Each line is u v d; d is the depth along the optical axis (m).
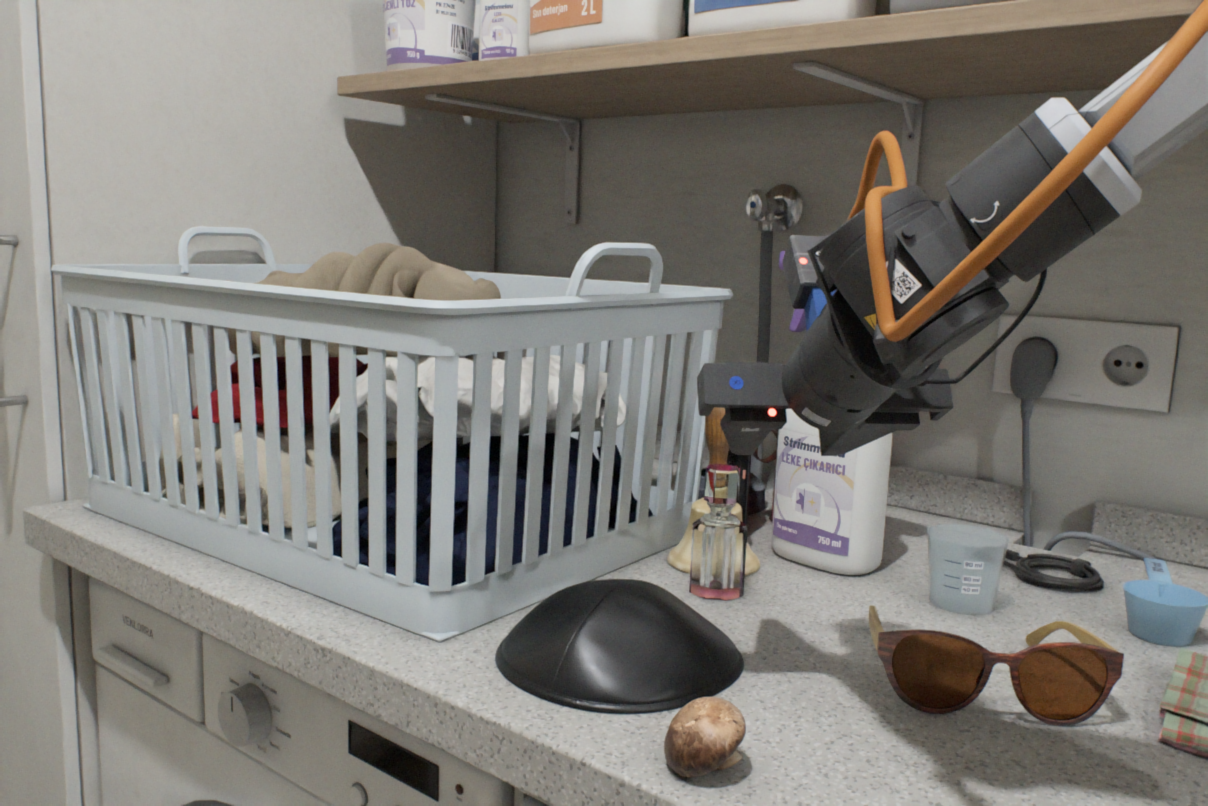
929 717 0.613
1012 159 0.420
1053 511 1.017
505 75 1.014
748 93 1.050
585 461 0.798
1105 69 0.842
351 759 0.775
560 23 0.986
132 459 0.917
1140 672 0.690
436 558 0.692
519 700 0.616
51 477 1.007
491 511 0.789
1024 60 0.815
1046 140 0.411
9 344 1.025
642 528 0.887
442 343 0.656
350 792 0.772
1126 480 0.972
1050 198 0.341
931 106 1.048
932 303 0.397
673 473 1.227
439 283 0.874
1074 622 0.779
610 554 0.851
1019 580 0.874
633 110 1.224
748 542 0.956
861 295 0.461
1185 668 0.663
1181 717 0.601
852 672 0.673
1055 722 0.606
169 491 0.886
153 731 0.989
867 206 0.449
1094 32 0.703
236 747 0.895
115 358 1.005
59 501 1.017
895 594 0.827
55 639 1.035
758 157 1.180
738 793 0.521
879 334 0.444
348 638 0.700
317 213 1.211
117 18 0.998
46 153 0.966
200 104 1.077
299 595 0.778
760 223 1.140
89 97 0.987
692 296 0.872
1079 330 0.976
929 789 0.531
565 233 1.376
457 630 0.710
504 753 0.588
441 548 0.691
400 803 0.742
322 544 0.761
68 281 0.935
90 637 1.059
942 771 0.550
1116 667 0.601
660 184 1.270
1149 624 0.740
